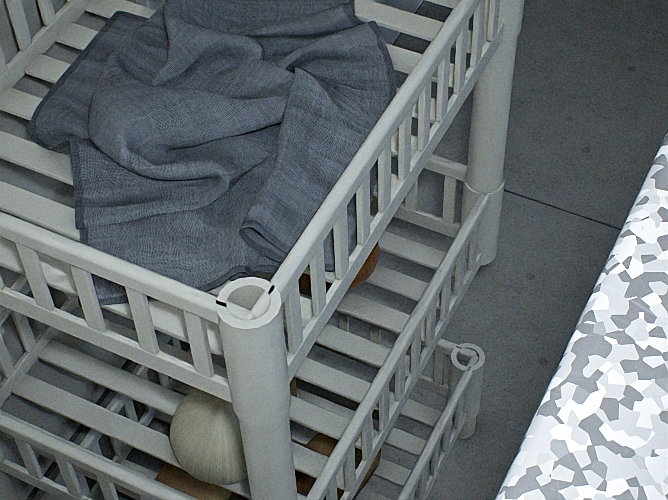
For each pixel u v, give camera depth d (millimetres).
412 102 686
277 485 699
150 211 727
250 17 845
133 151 730
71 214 738
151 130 736
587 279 1340
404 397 921
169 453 904
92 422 922
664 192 212
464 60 761
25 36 809
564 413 185
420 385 1216
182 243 715
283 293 600
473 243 961
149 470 1163
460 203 1414
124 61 803
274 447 668
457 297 972
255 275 1006
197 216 729
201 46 783
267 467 682
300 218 715
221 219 725
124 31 840
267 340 592
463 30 737
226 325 585
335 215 632
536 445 182
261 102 758
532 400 1245
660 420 184
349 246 714
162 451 905
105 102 742
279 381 624
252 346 592
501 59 845
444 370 1182
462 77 770
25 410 1049
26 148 774
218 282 693
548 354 1280
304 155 742
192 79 797
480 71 805
